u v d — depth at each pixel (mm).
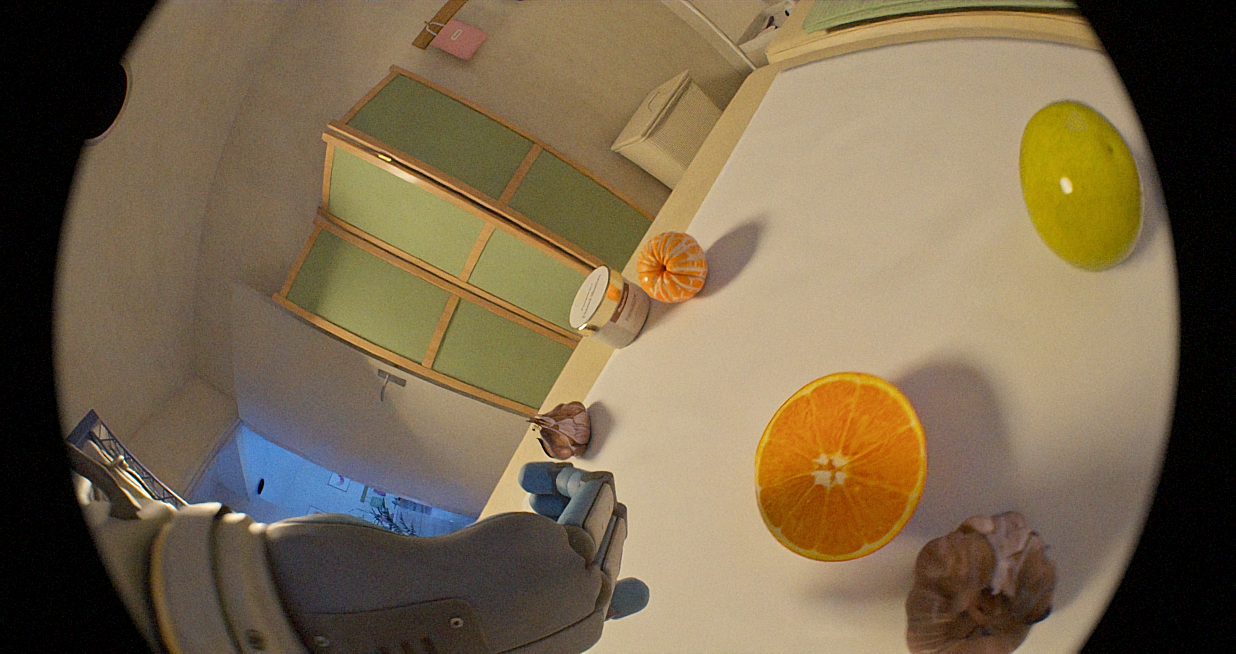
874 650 51
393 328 1122
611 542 90
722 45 1237
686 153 1116
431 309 1226
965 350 78
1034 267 51
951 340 85
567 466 125
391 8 705
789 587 99
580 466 278
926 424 85
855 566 82
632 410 253
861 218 143
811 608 85
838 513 81
